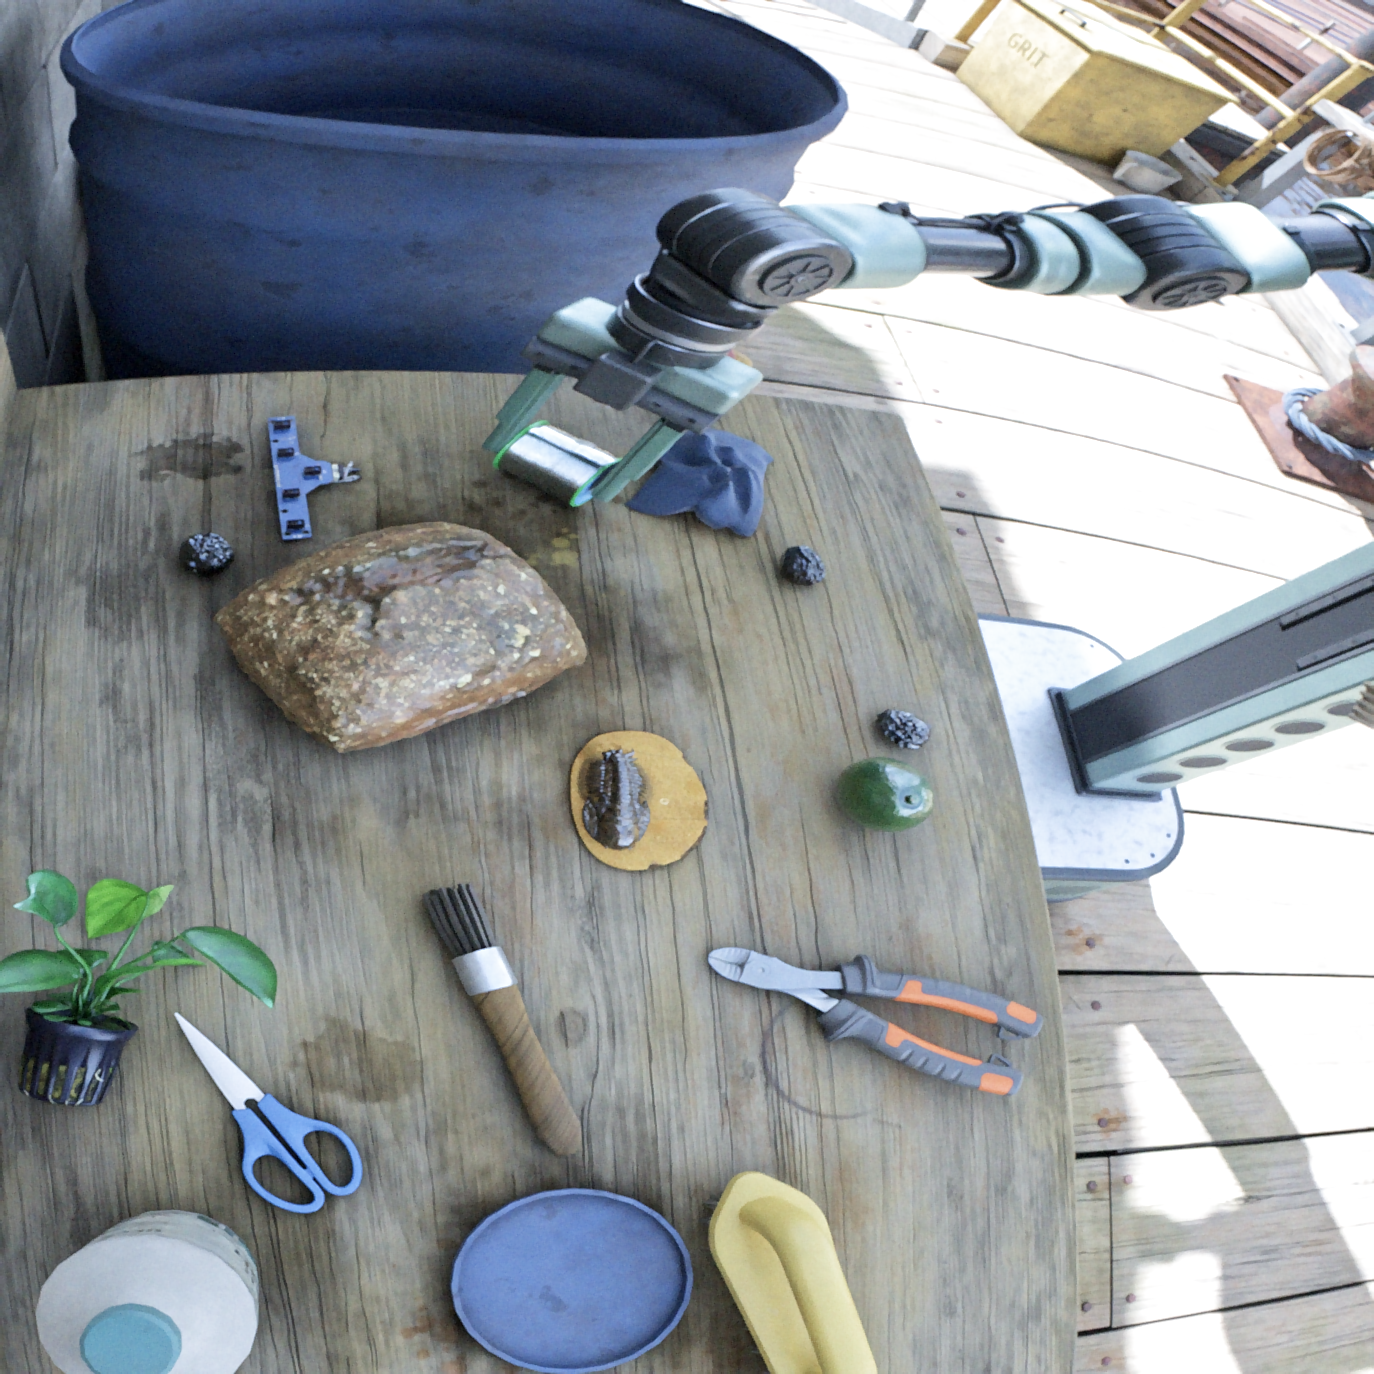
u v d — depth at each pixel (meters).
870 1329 0.712
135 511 0.655
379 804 0.676
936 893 0.717
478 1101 0.683
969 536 1.653
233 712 0.665
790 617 0.707
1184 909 1.689
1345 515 1.786
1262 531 1.747
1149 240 0.422
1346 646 0.873
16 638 0.648
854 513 0.714
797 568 0.686
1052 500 1.678
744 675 0.702
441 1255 0.680
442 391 0.679
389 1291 0.677
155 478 0.656
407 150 0.475
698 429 0.561
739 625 0.702
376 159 0.494
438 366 0.799
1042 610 1.666
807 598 0.708
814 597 0.709
